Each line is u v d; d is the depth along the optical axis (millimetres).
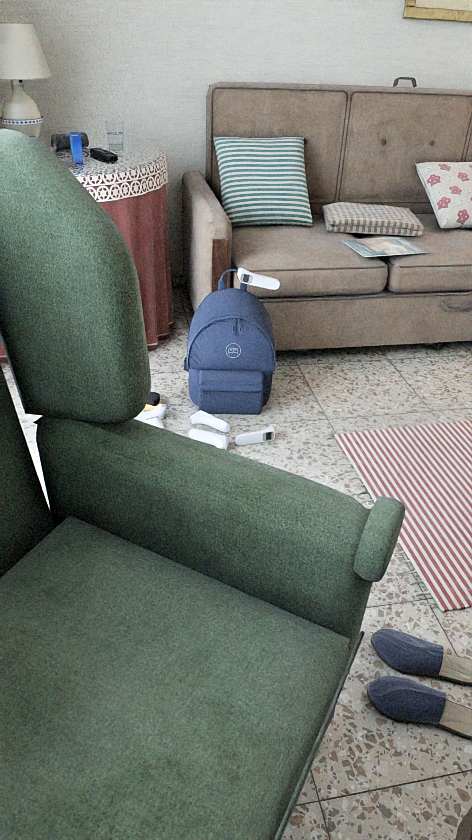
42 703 721
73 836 599
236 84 2423
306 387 2251
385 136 2606
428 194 2626
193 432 1922
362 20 2498
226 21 2414
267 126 2494
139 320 830
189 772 654
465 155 2728
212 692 742
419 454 1910
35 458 1838
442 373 2379
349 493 1750
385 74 2640
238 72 2533
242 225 2462
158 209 2216
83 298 806
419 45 2594
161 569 915
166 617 833
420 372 2380
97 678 746
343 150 2620
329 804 1041
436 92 2566
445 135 2640
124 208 2043
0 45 2022
